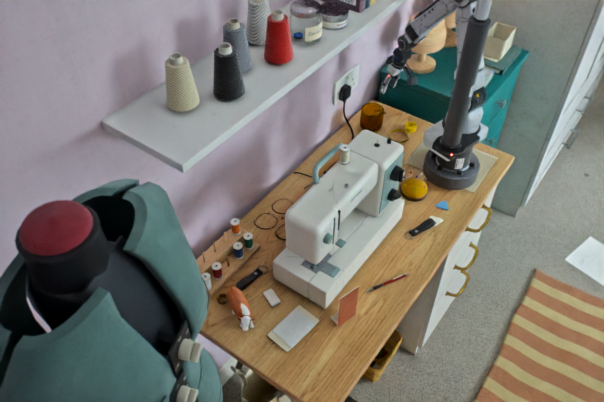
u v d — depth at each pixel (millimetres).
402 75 2067
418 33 1653
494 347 2250
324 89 1837
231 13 1311
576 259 2559
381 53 2080
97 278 700
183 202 1469
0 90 927
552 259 2560
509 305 2388
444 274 1882
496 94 2079
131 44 1109
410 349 2219
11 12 888
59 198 1125
